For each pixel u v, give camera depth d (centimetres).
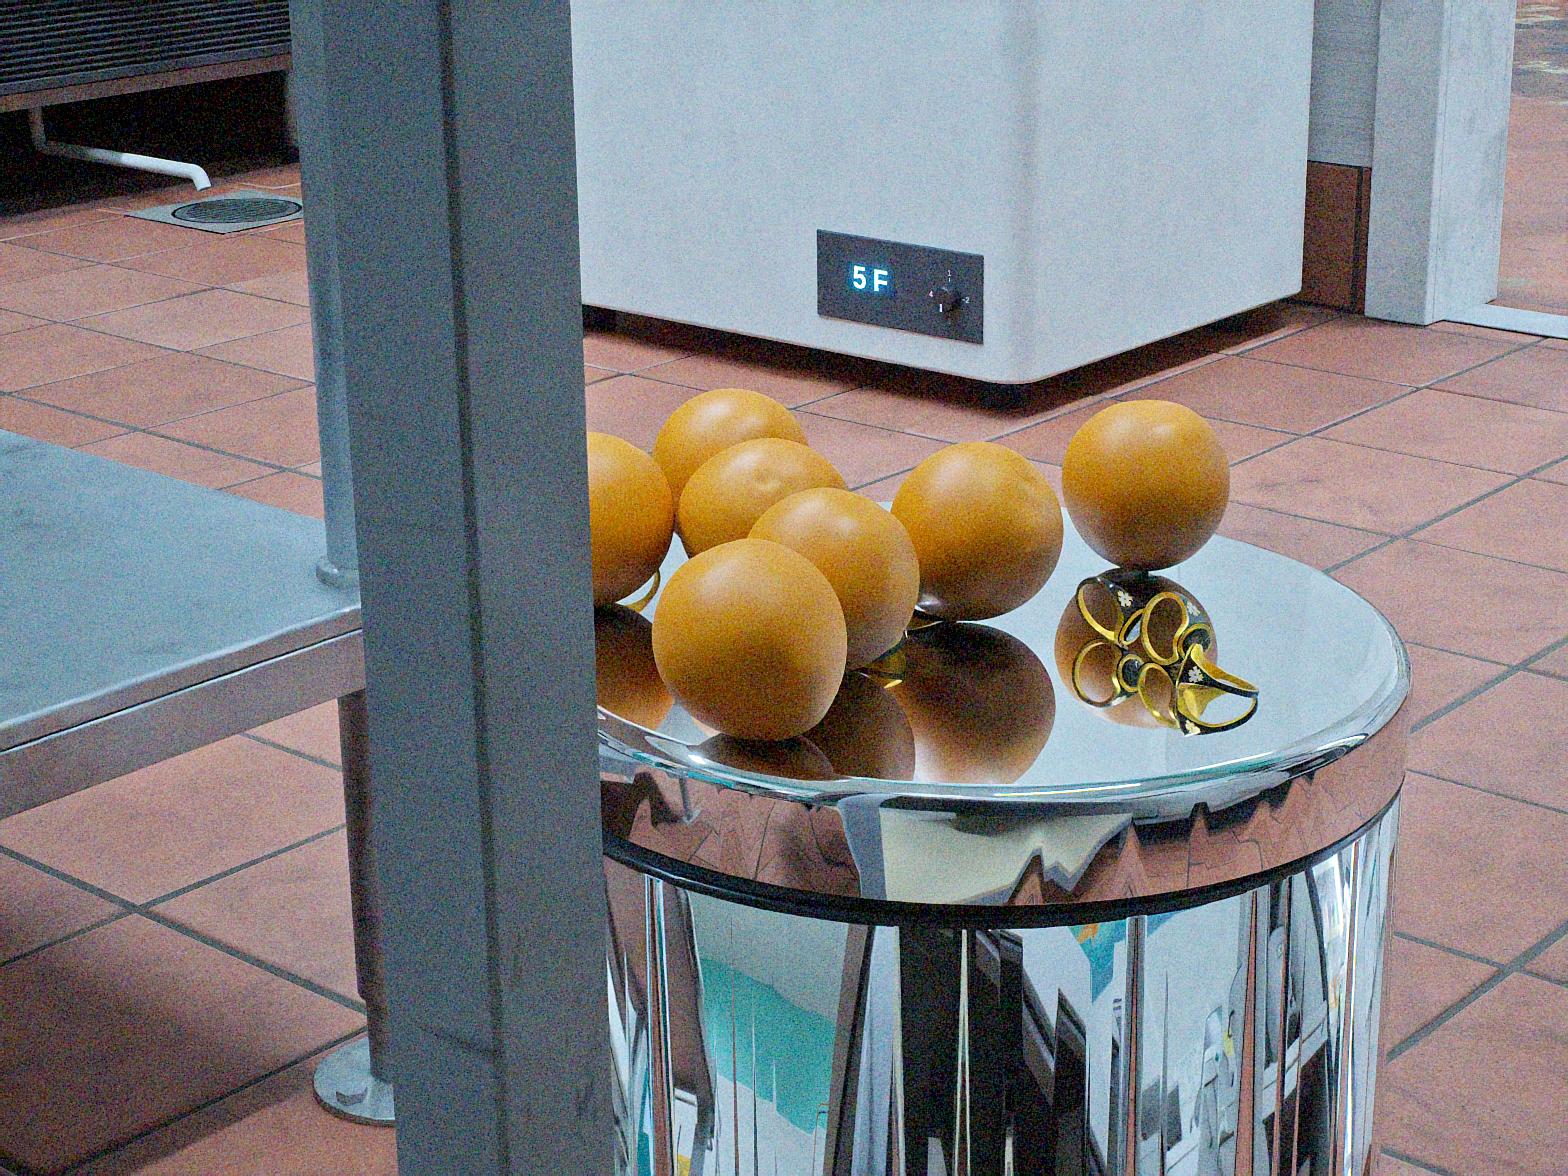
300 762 175.9
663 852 71.5
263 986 146.4
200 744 118.7
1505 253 312.8
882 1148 71.3
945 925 69.0
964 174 243.8
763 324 263.8
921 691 74.3
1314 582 83.4
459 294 48.2
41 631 121.2
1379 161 279.2
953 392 259.2
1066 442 242.7
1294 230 275.6
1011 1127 70.8
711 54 259.6
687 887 71.4
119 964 149.1
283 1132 132.0
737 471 78.6
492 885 51.7
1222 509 82.3
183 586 126.7
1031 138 240.2
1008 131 239.9
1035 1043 70.1
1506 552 212.3
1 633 121.0
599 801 53.5
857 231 253.4
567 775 52.7
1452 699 183.3
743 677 68.3
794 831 69.2
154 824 167.1
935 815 68.1
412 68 47.4
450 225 47.8
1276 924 71.8
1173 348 273.9
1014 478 77.0
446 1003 53.3
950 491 76.7
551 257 49.7
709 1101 73.1
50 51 343.8
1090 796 68.3
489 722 50.7
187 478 236.6
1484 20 277.2
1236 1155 73.2
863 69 248.2
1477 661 189.9
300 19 118.8
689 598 69.0
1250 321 284.0
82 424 253.5
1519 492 226.8
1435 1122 131.4
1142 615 76.9
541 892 52.7
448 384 48.8
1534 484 228.8
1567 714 180.4
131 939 152.0
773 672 68.3
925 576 77.1
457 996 53.0
